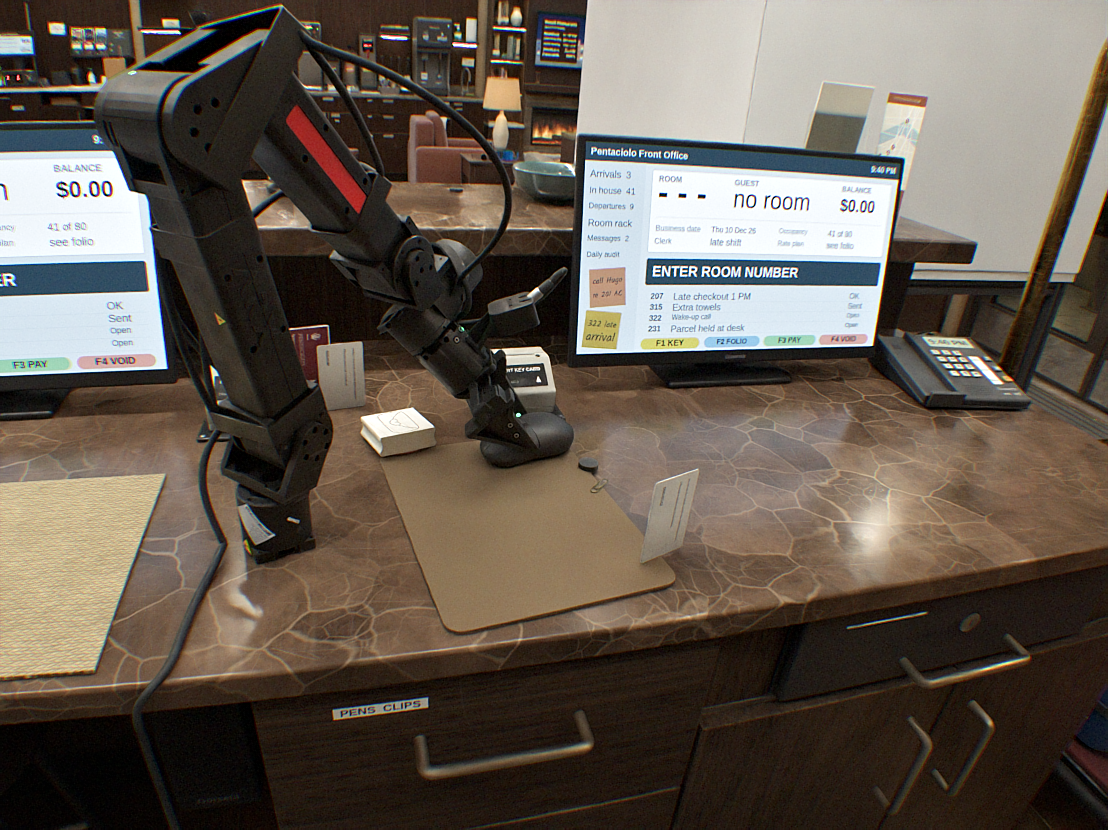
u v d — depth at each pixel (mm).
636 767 676
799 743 735
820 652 675
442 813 635
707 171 906
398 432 762
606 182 876
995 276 1967
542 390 869
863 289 1024
